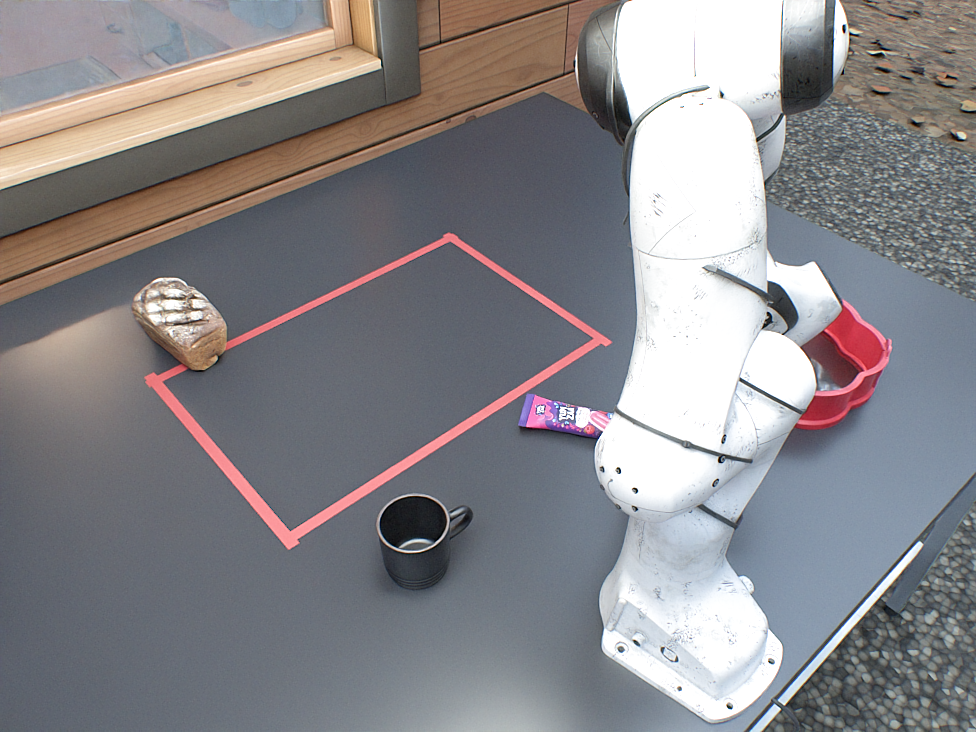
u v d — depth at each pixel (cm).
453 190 171.1
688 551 84.1
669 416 69.8
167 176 162.8
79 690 92.6
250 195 180.1
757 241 65.2
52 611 99.6
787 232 162.3
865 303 146.4
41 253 156.4
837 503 113.9
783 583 104.5
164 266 150.2
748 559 107.0
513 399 127.2
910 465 119.2
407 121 198.2
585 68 68.4
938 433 123.9
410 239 157.9
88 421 122.2
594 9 220.1
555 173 176.9
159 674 94.2
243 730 89.8
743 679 92.5
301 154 183.2
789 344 79.8
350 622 99.4
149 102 162.0
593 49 67.5
